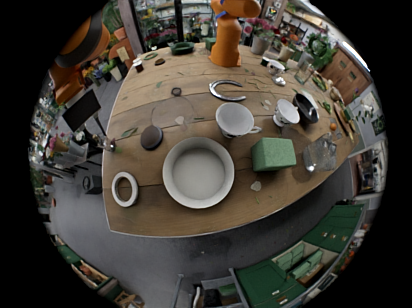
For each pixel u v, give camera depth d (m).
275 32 0.289
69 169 0.810
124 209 0.241
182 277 0.738
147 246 0.861
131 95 0.368
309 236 0.769
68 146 0.547
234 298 0.477
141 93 0.370
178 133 0.320
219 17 0.209
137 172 0.279
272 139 0.243
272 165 0.224
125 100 0.360
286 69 0.508
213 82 0.383
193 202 0.244
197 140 0.277
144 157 0.293
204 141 0.279
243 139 0.324
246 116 0.286
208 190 0.273
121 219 0.229
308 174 0.299
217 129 0.329
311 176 0.297
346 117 0.383
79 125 0.142
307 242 0.697
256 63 0.489
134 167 0.282
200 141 0.281
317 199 1.092
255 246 0.924
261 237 0.962
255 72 0.449
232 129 0.317
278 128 0.346
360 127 0.788
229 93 0.379
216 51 0.384
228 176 0.266
